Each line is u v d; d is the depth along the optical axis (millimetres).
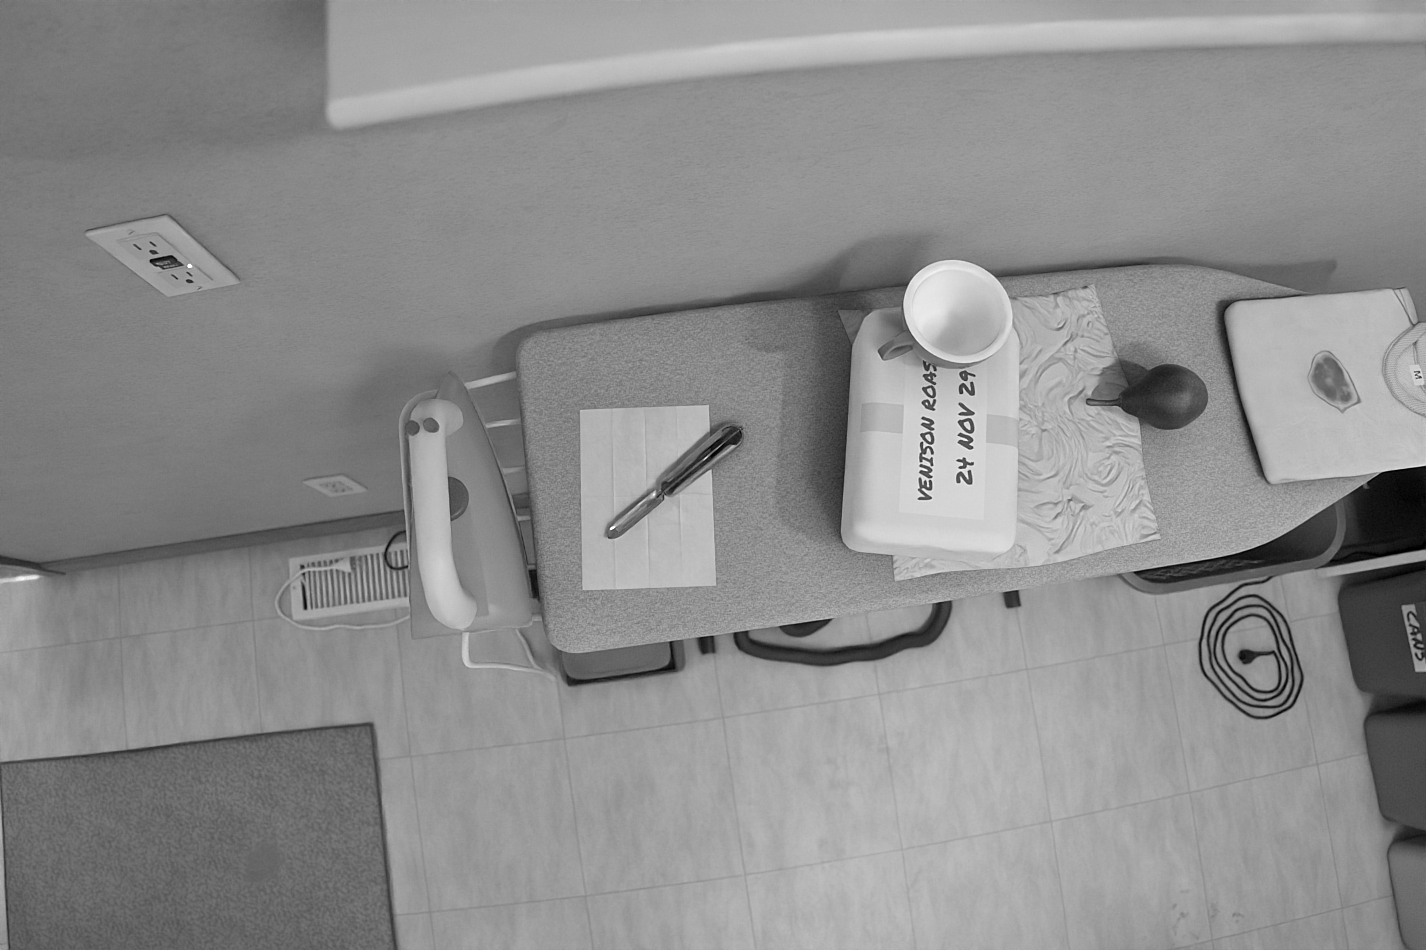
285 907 1559
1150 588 1429
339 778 1602
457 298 802
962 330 756
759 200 704
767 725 1634
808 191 698
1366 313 855
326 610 1663
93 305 687
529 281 791
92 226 578
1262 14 291
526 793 1610
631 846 1594
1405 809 1525
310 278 715
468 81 283
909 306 708
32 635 1652
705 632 812
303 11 428
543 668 1650
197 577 1675
